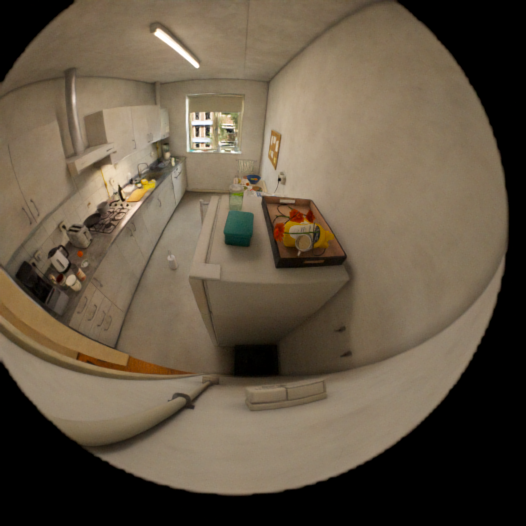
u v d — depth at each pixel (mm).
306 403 125
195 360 1232
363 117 436
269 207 825
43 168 579
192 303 1767
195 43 834
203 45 892
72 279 769
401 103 233
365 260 470
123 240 1507
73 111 747
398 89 219
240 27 589
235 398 209
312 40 602
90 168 1368
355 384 141
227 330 894
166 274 2054
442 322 105
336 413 63
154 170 2699
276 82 1808
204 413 106
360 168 510
